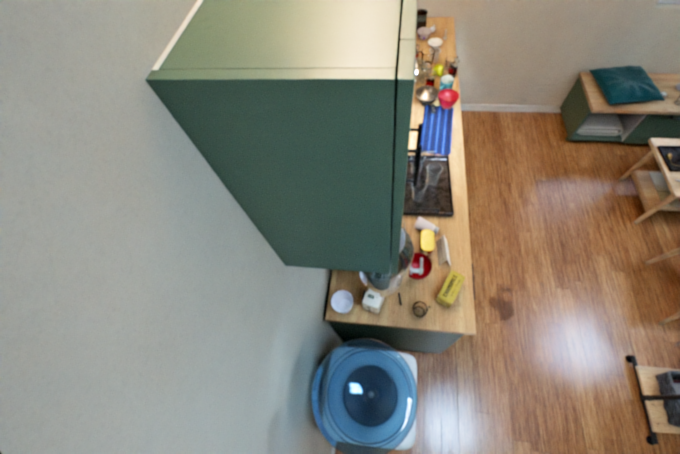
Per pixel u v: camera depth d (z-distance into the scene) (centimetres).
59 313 27.7
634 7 218.0
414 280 139.5
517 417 186.3
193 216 45.7
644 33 231.9
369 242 66.8
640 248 230.2
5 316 23.6
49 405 27.1
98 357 31.7
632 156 269.9
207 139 43.2
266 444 79.2
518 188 262.9
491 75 276.0
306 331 111.8
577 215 246.9
